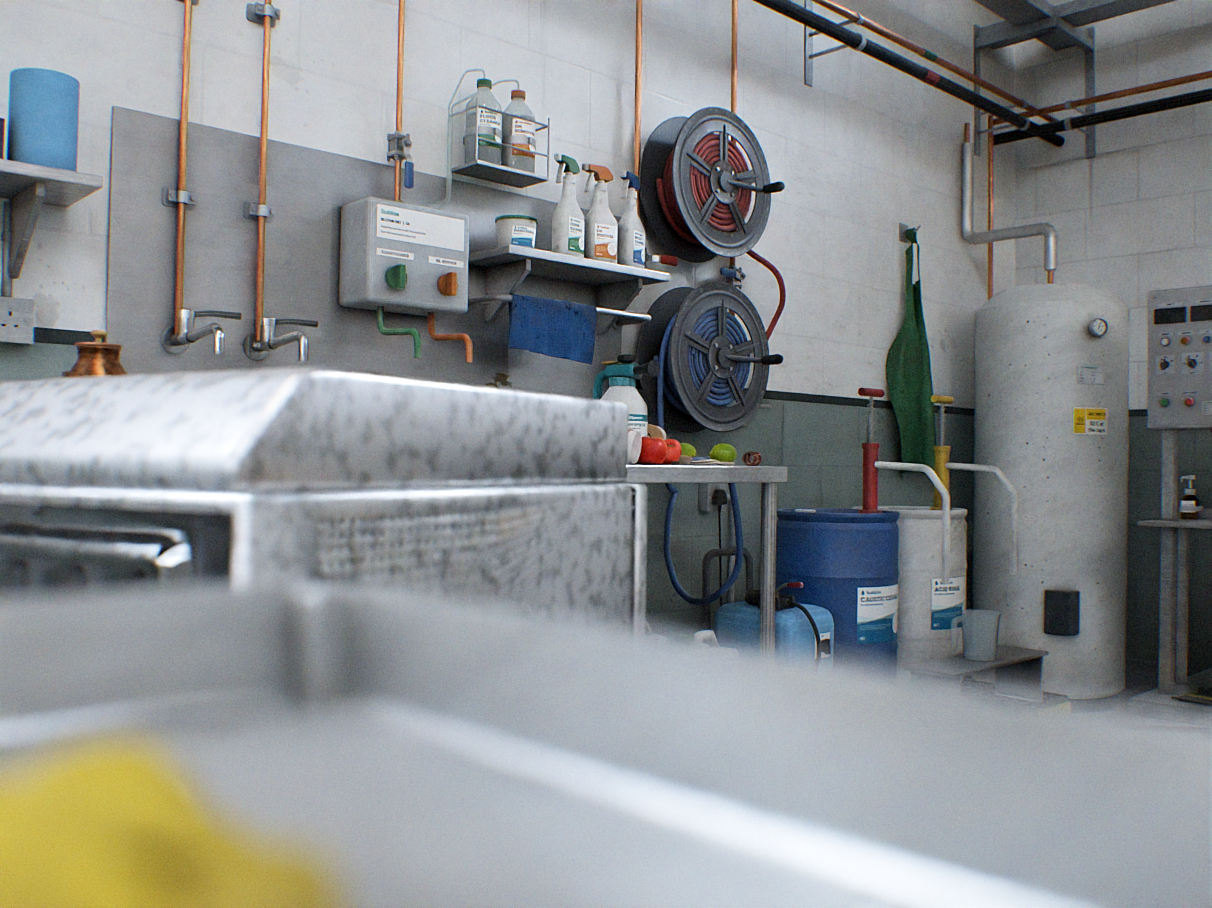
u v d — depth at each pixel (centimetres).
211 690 26.6
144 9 223.4
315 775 21.4
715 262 346.4
